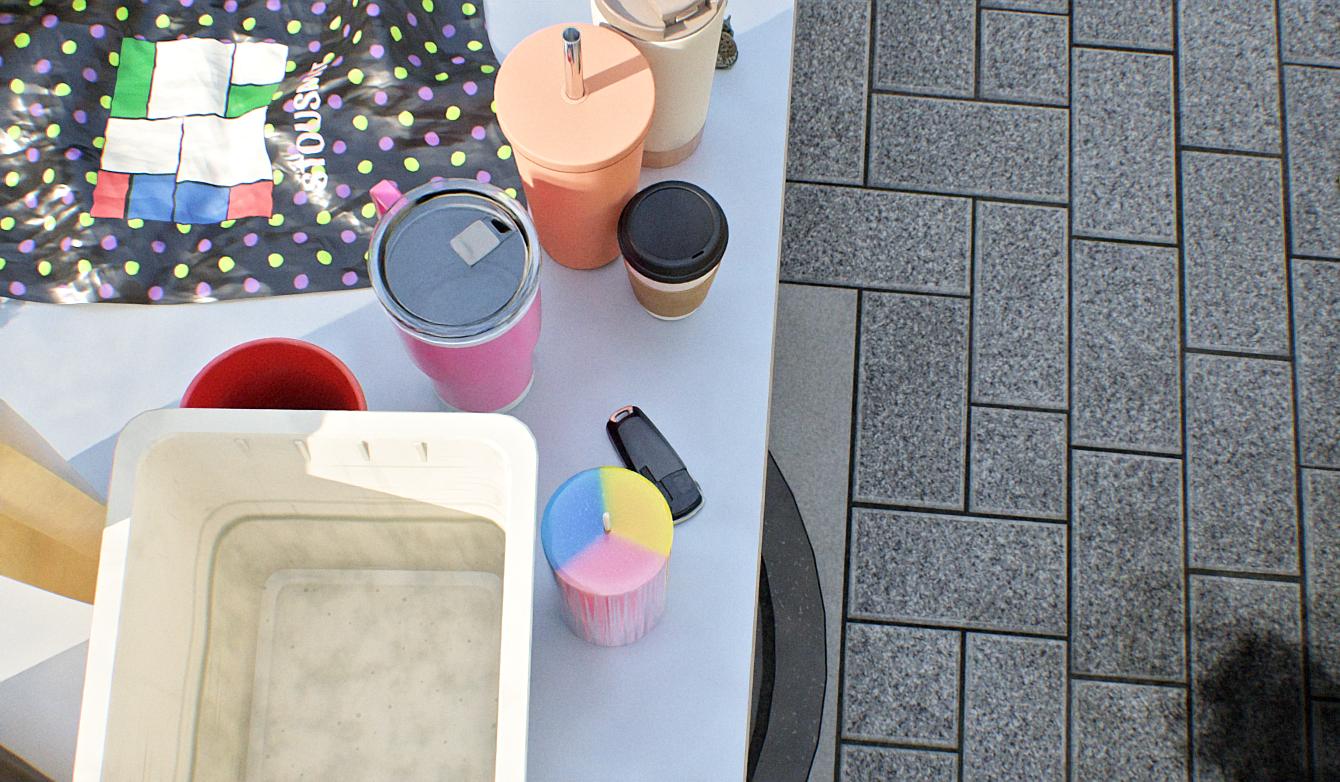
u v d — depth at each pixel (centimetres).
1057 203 172.5
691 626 104.4
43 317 110.2
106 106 114.4
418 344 94.1
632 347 110.3
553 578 93.5
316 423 84.3
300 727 101.5
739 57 117.5
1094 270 169.7
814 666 156.1
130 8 115.6
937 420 164.1
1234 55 178.3
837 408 164.4
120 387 108.7
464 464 87.6
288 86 114.7
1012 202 172.5
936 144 173.9
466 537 99.1
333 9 117.6
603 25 99.0
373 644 103.3
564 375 109.6
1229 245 171.1
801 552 159.6
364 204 112.3
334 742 101.3
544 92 95.8
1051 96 176.0
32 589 104.3
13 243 111.5
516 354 98.0
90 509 89.0
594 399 109.1
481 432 84.3
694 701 103.0
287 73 115.9
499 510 93.1
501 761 79.1
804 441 163.2
